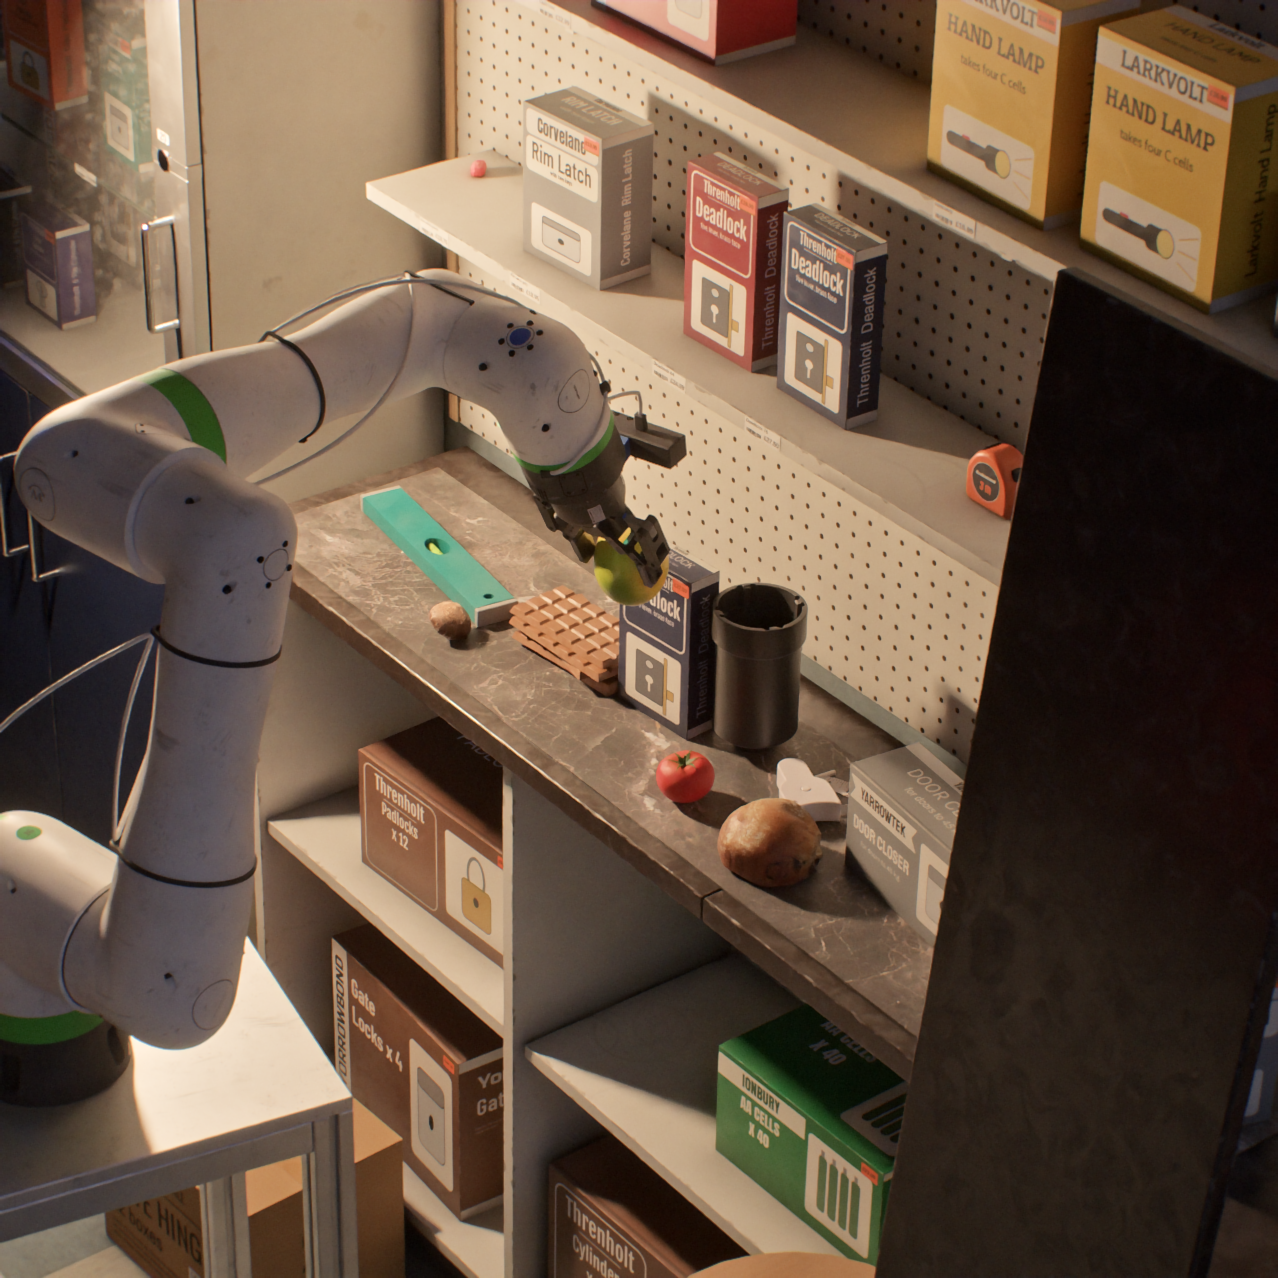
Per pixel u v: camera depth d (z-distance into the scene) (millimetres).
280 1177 4043
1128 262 2918
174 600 2903
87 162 4608
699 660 3569
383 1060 4226
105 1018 3052
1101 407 2323
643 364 3498
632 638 3620
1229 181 2797
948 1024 2577
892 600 3566
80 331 4496
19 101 4686
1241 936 2314
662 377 3477
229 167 3878
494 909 3922
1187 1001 2367
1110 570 2347
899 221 3369
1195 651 2297
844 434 3348
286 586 2916
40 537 4493
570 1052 3824
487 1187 4167
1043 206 2980
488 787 3984
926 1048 2603
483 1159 4141
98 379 4380
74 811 4676
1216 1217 2404
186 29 3767
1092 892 2423
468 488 4066
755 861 3369
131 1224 4210
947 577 3479
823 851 3440
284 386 3109
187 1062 3251
